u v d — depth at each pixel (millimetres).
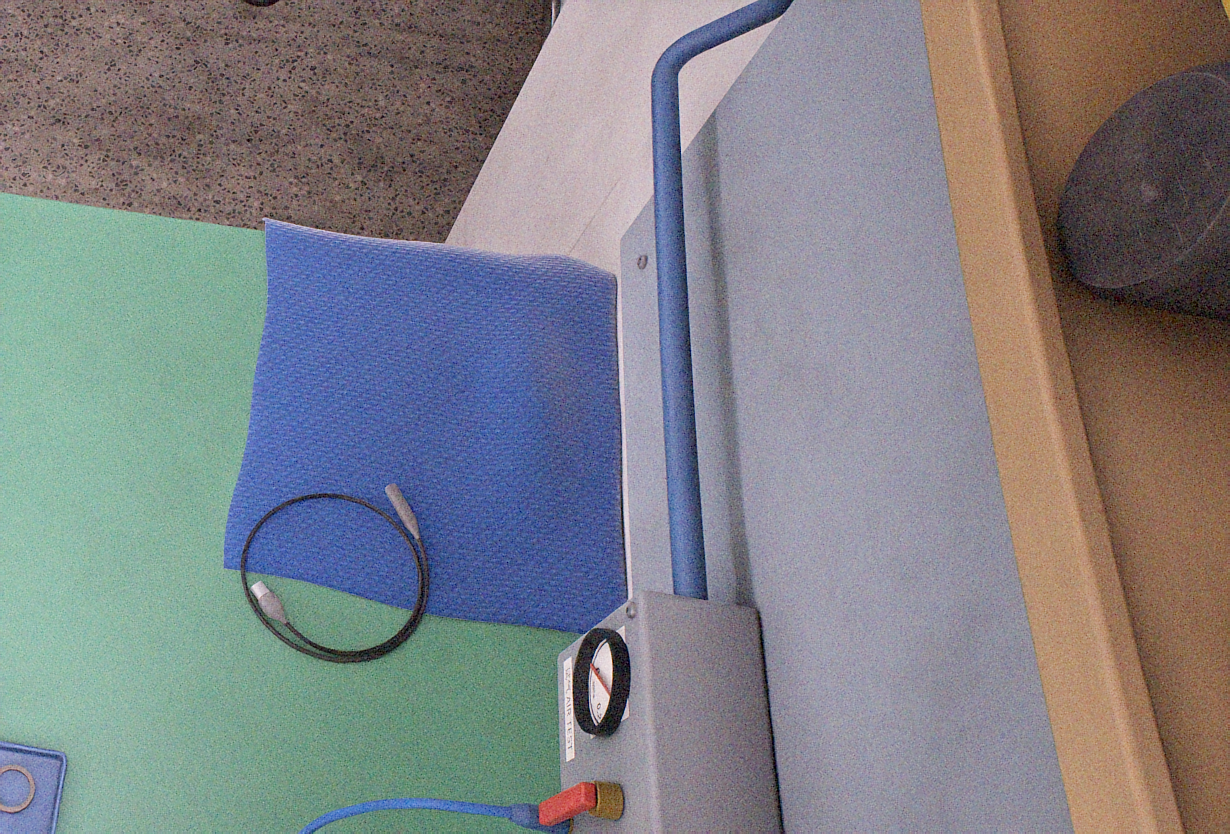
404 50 2271
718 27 805
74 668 894
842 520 594
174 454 974
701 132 828
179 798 855
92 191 2112
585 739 698
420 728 882
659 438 809
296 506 955
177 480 963
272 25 2291
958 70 365
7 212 1075
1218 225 288
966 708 496
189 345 1019
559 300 1039
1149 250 303
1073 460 300
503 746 878
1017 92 361
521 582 932
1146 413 315
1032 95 360
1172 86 307
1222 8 375
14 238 1063
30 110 2187
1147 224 305
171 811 851
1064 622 291
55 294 1038
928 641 523
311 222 2095
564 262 1065
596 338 1032
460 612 920
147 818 848
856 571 578
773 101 736
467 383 1008
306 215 2101
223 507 954
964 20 366
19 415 985
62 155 2144
